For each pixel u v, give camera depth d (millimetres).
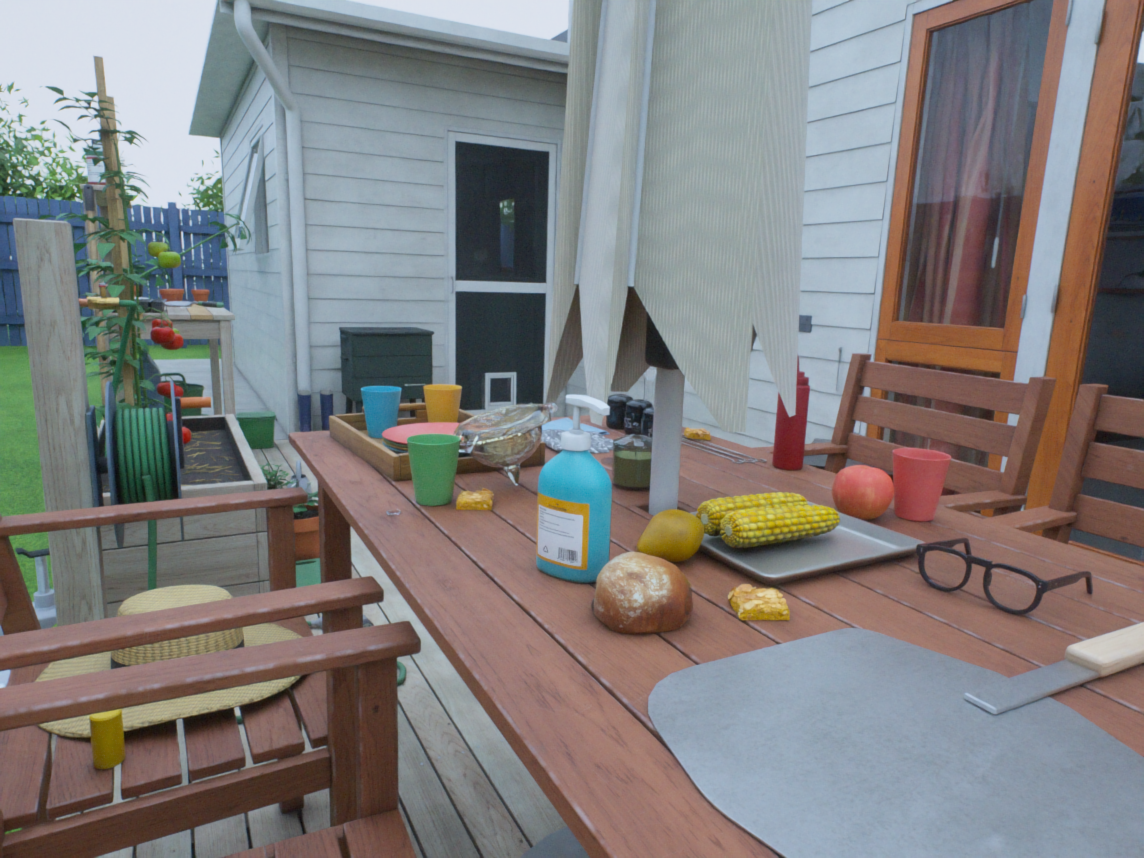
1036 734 591
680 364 963
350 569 1606
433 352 5334
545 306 5682
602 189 979
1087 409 1478
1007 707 620
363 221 4959
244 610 949
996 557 986
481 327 5484
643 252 961
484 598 808
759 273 993
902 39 3077
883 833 477
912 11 3034
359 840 876
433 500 1120
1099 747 578
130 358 2236
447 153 5137
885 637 744
